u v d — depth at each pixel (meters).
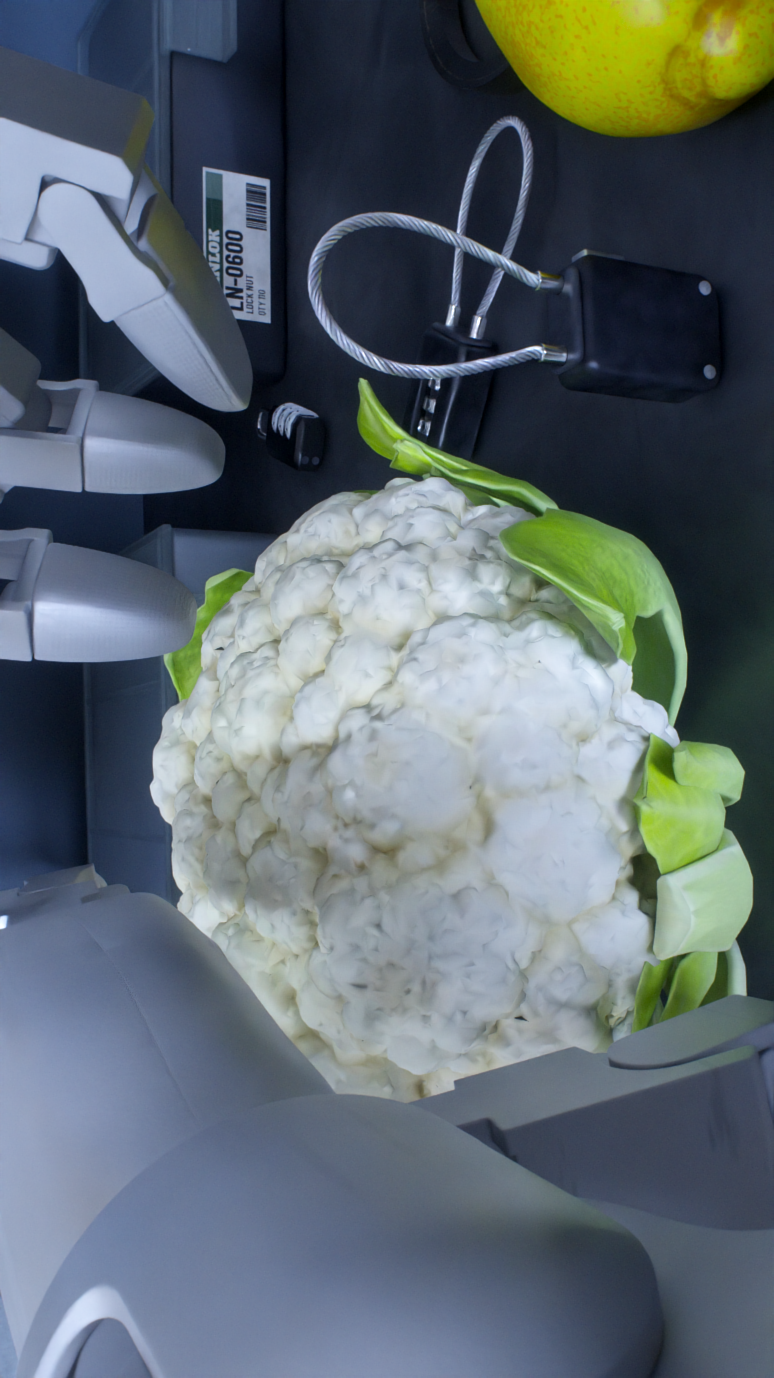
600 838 0.241
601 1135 0.155
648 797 0.241
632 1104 0.156
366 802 0.245
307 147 0.529
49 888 0.240
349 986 0.243
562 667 0.245
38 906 0.219
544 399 0.379
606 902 0.248
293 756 0.270
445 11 0.412
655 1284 0.090
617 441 0.348
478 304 0.411
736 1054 0.161
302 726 0.266
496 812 0.244
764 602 0.300
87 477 0.296
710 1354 0.085
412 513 0.280
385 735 0.247
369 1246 0.092
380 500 0.291
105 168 0.212
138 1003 0.155
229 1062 0.146
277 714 0.275
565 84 0.275
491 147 0.403
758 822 0.303
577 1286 0.087
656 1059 0.165
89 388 0.304
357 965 0.242
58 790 0.719
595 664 0.252
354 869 0.254
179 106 0.525
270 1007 0.273
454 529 0.279
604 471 0.354
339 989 0.246
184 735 0.323
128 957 0.166
